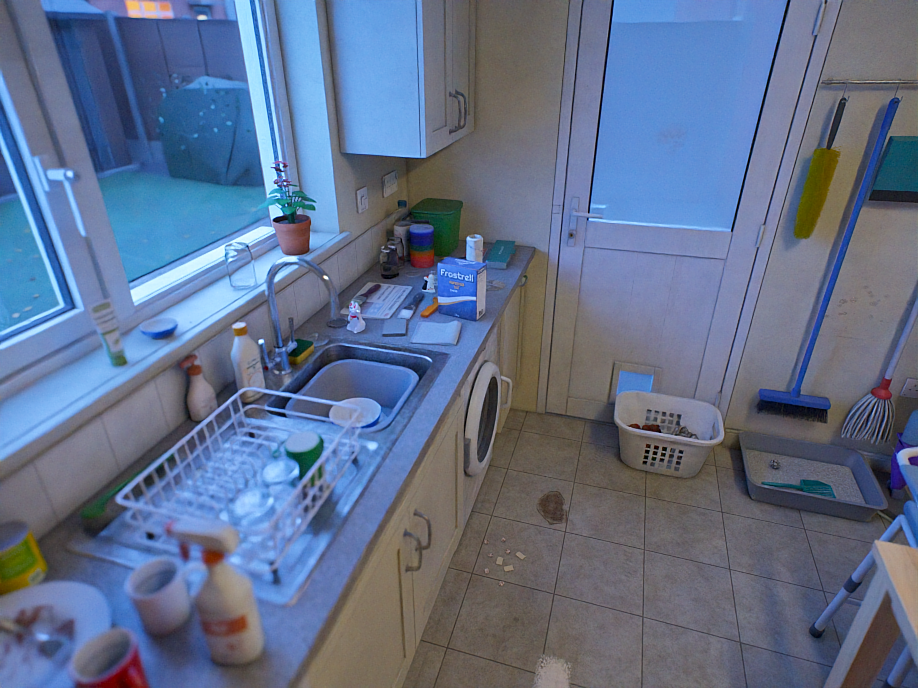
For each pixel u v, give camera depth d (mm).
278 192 1918
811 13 2047
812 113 2170
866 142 2165
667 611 2066
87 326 1383
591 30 2247
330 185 2085
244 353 1505
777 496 2488
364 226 2359
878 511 2487
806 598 2123
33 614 999
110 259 1399
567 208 2574
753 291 2511
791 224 2353
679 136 2336
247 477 1282
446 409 1572
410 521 1528
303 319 1988
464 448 2089
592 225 2577
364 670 1371
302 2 1831
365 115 2000
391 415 1573
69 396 1212
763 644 1966
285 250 1945
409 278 2351
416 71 1888
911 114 2095
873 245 2309
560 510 2481
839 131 2172
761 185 2322
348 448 1409
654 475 2681
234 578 874
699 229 2462
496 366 2315
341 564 1103
